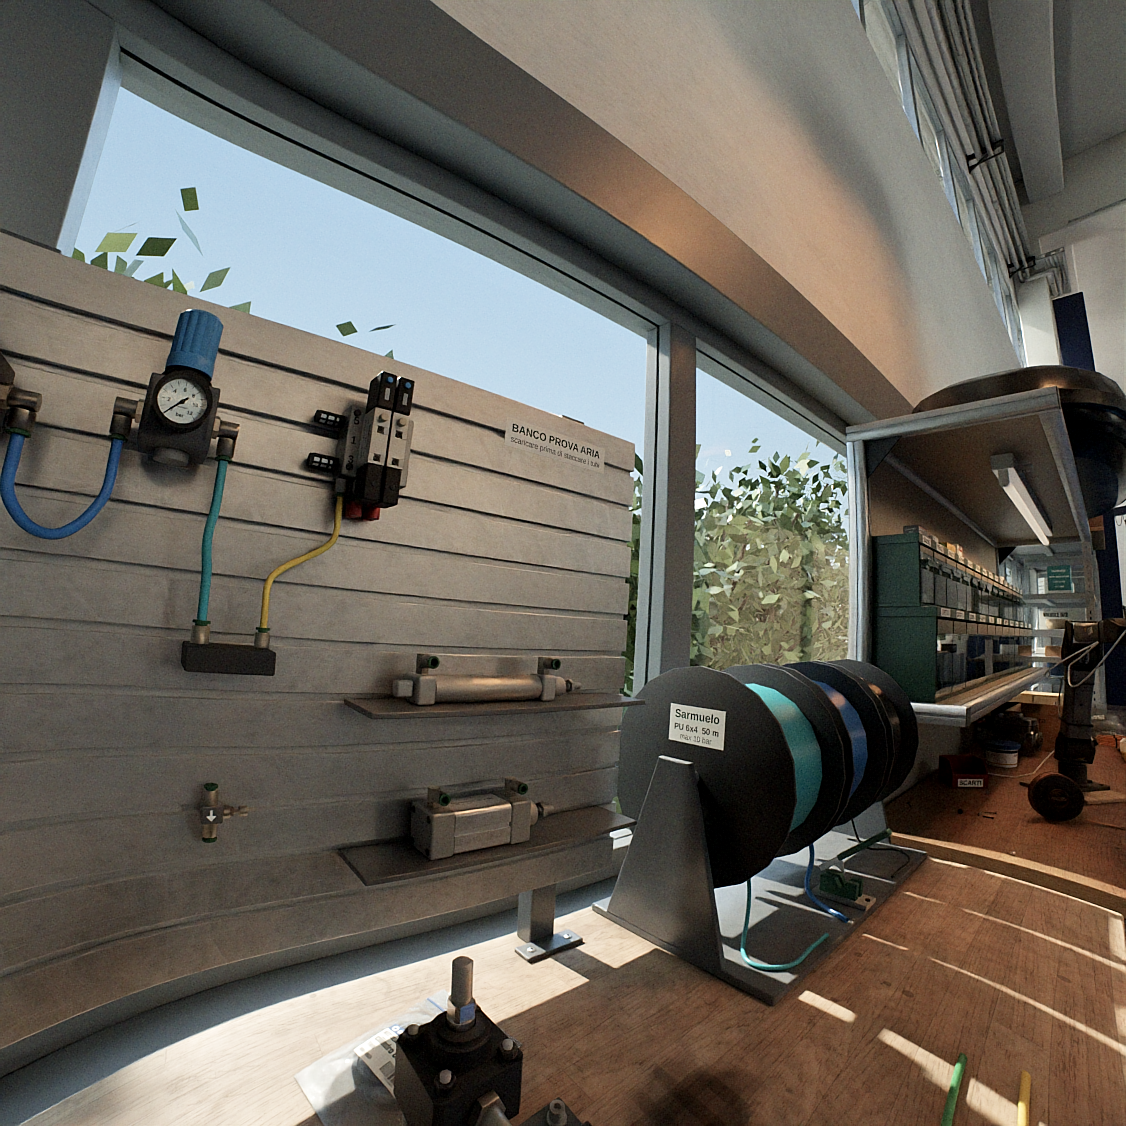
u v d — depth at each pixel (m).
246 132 0.659
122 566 0.396
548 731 0.659
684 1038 0.470
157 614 0.405
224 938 0.405
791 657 5.639
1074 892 0.789
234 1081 0.388
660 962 0.606
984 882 0.788
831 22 2.077
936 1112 0.400
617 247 0.997
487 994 0.526
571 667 0.691
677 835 0.657
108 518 0.386
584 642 0.708
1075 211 6.018
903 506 1.445
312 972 0.562
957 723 0.982
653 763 0.761
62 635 0.358
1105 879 0.800
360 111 0.689
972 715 1.022
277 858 0.446
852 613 1.197
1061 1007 0.521
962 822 1.072
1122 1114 0.422
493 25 0.782
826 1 2.064
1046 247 6.443
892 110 2.663
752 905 0.735
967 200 4.785
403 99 0.671
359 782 0.505
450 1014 0.253
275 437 0.482
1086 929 0.660
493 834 0.530
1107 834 0.985
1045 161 5.780
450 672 0.582
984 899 0.733
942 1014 0.501
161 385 0.341
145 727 0.389
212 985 0.513
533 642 0.656
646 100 1.043
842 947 0.627
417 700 0.508
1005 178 4.925
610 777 0.719
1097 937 0.645
